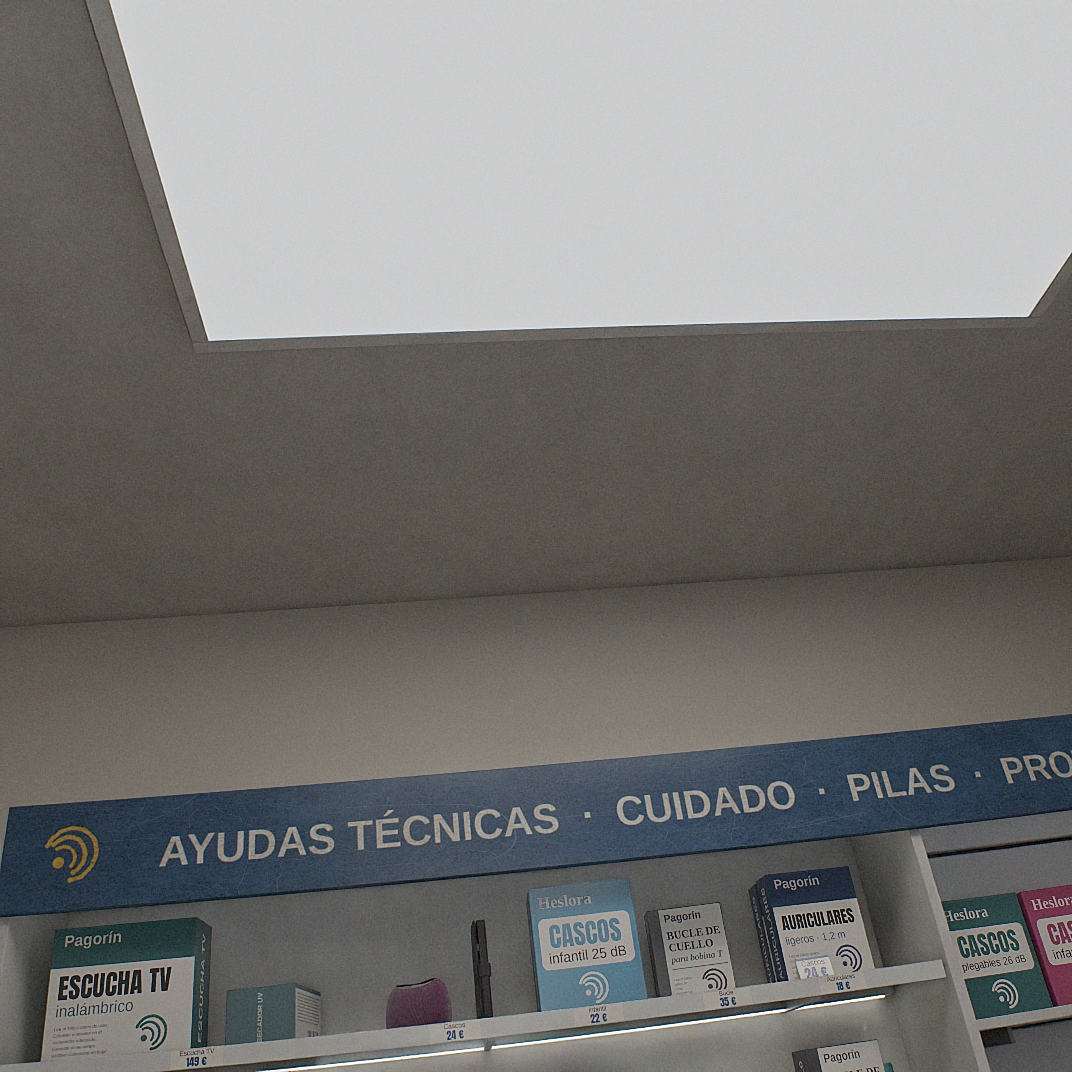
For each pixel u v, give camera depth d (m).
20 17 0.896
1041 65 1.028
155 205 1.055
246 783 1.762
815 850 1.742
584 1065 1.529
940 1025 1.454
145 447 1.468
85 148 1.025
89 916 1.589
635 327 1.314
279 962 1.576
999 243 1.254
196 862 1.410
